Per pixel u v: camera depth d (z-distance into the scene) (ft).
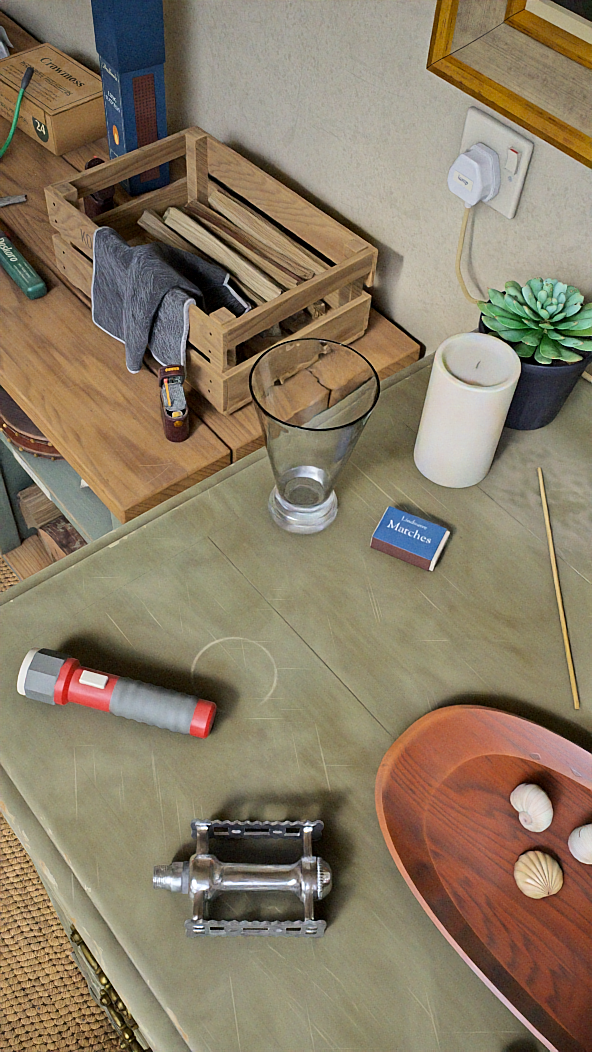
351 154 3.818
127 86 4.076
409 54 3.329
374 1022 1.873
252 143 4.310
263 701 2.284
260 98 4.108
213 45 4.190
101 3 3.876
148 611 2.421
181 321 3.422
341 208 4.032
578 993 1.893
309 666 2.348
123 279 3.577
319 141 3.936
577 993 1.893
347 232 3.673
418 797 2.115
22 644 2.343
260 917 1.982
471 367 2.512
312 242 3.860
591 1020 1.865
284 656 2.362
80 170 4.591
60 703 2.202
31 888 5.090
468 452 2.604
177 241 3.902
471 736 2.205
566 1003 1.881
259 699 2.286
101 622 2.394
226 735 2.225
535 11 2.755
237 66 4.127
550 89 2.805
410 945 1.963
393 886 2.034
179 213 3.913
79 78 4.690
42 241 4.238
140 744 2.201
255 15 3.873
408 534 2.552
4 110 4.785
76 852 2.043
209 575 2.497
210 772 2.168
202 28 4.194
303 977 1.916
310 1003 1.887
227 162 4.016
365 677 2.338
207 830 2.004
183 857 2.049
